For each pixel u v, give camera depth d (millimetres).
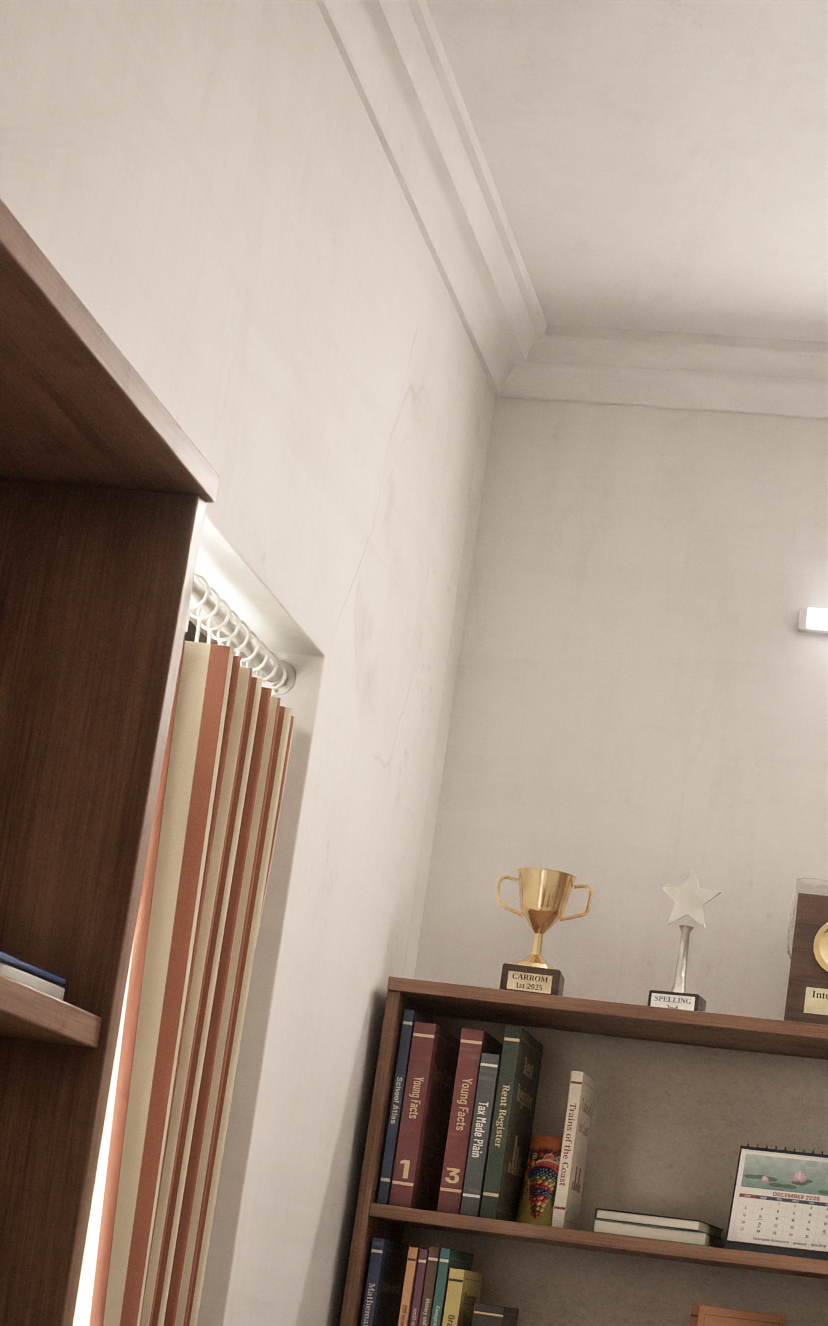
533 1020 3371
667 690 3553
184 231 2290
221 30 2340
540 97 2968
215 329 2405
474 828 3555
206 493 1461
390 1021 3256
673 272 3409
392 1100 3245
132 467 1431
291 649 2892
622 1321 3310
